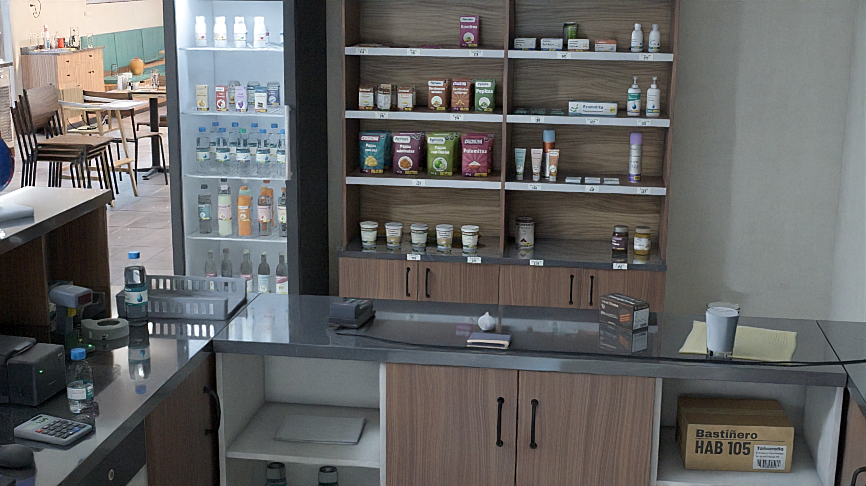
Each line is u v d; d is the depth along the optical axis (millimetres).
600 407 3246
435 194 6015
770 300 5920
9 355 2825
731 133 5761
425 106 5853
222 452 3463
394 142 5761
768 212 5822
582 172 5884
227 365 3452
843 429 3277
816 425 3418
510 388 3270
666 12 5651
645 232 5623
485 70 5837
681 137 5800
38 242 3404
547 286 5578
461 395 3295
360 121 5984
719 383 3648
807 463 3427
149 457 2964
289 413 3774
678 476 3333
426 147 5967
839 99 5652
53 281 3706
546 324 3523
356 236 5978
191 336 3375
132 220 8647
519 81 5825
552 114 5556
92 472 2613
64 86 12860
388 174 5791
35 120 8684
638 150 5605
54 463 2508
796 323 3556
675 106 5770
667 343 3356
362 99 5697
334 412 3787
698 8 5649
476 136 5704
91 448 2588
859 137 5349
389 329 3460
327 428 3636
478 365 3257
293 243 5517
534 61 5793
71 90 9172
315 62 5694
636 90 5521
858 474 2987
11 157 3372
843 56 5605
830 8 5564
